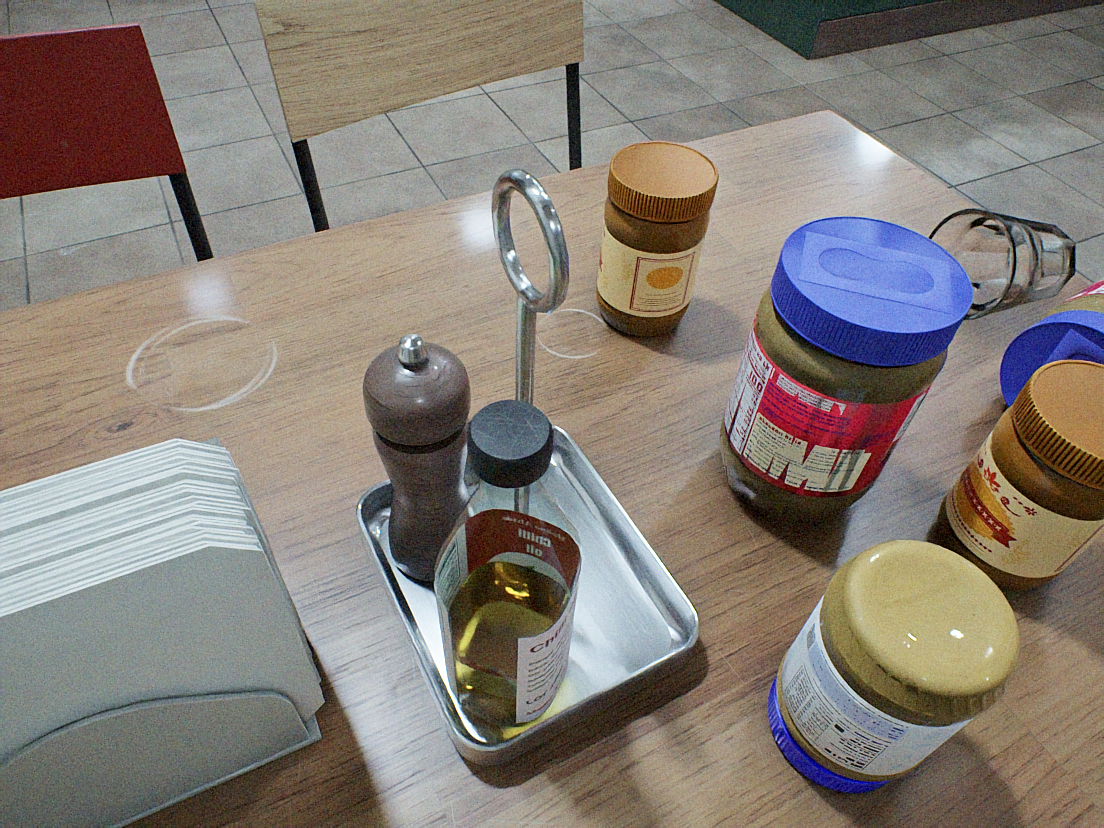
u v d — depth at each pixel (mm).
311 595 434
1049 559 414
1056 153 2328
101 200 1976
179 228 1907
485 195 709
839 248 391
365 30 960
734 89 2523
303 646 342
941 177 2204
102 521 262
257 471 490
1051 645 429
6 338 562
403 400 334
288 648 325
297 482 486
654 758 382
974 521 430
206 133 2217
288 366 553
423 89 1047
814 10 2600
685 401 545
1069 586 455
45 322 575
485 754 359
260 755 366
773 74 2611
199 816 356
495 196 270
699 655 419
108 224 1908
